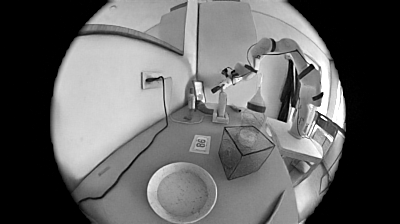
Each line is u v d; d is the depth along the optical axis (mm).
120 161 130
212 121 345
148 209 61
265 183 96
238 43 444
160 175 118
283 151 214
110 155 141
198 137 248
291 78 588
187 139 240
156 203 70
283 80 753
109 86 125
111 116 149
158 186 102
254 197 79
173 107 462
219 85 543
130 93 200
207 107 549
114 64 115
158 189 97
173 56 348
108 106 136
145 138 229
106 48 66
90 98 78
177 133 267
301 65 117
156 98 323
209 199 86
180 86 489
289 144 219
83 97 57
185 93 571
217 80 649
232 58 526
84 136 65
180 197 91
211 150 200
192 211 70
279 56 613
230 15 304
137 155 157
